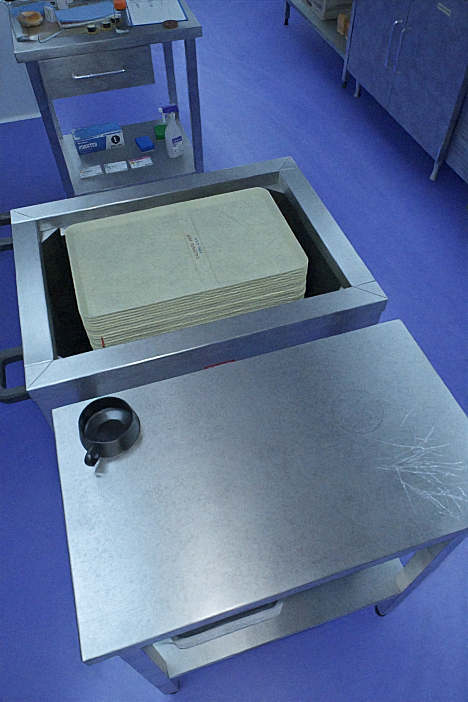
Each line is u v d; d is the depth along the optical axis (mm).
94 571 820
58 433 970
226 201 1383
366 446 947
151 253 1266
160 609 786
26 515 1798
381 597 1349
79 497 894
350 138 3216
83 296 1176
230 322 1131
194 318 1223
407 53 2791
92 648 756
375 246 2614
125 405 961
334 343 1092
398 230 2686
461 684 1486
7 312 2371
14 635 1575
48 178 2996
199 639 1169
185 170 2598
